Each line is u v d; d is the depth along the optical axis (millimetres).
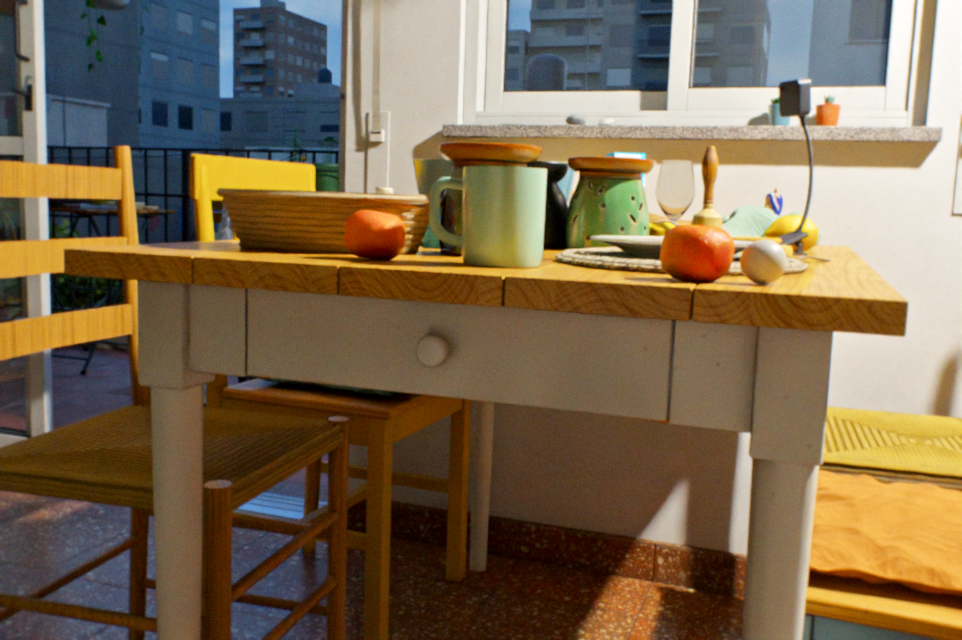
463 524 1982
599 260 921
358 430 1625
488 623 1800
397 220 923
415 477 2010
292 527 1506
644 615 1859
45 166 1353
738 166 1885
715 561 1976
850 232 1827
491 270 846
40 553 2066
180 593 1028
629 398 830
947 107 1747
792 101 1339
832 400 1872
